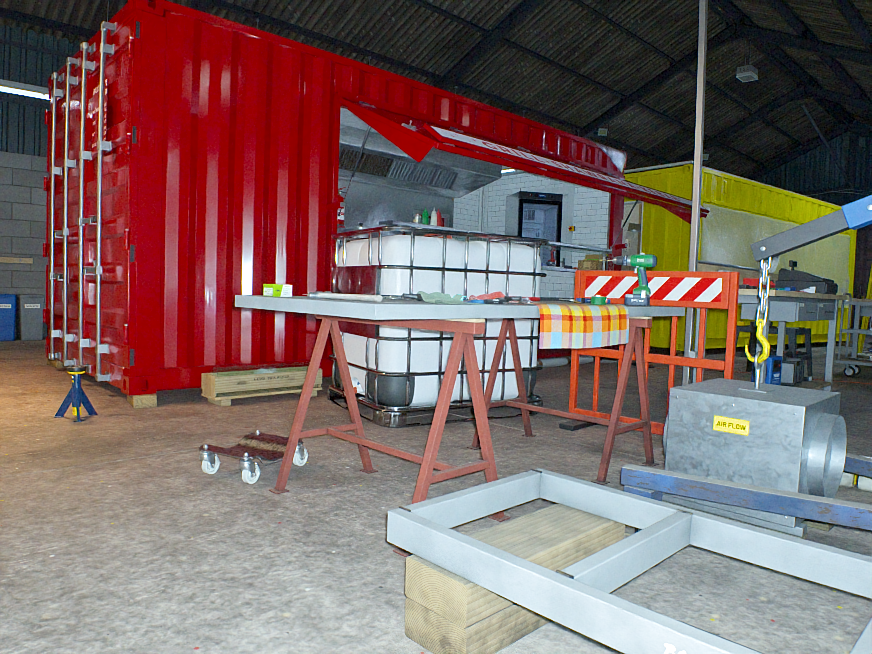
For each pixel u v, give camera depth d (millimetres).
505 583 1284
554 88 12944
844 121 18459
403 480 2722
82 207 4585
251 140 4494
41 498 2289
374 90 5219
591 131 14333
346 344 4246
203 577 1741
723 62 13621
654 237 9115
